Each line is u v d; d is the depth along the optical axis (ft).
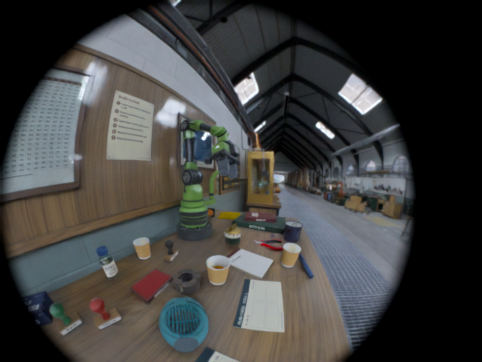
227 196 4.514
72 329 0.239
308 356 0.202
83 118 0.614
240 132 5.842
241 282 0.951
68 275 0.631
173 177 1.950
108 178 1.036
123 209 1.240
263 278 0.960
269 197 5.492
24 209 0.290
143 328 0.476
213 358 0.329
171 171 1.894
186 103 1.919
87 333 0.281
